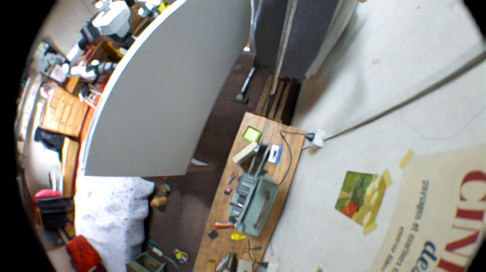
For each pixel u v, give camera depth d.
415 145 0.138
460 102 0.054
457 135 0.060
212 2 0.363
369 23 0.305
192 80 0.511
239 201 0.573
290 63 0.638
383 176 0.194
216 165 1.473
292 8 0.244
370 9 0.286
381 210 0.168
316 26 0.394
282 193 0.755
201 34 0.421
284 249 0.481
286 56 0.603
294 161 0.793
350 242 0.200
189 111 0.578
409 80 0.161
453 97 0.066
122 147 0.269
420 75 0.131
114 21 0.411
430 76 0.102
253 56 1.774
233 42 0.711
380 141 0.231
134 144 0.314
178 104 0.481
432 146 0.103
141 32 1.953
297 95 1.670
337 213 0.292
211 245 0.672
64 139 1.010
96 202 0.900
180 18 0.286
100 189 0.955
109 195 0.942
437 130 0.097
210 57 0.563
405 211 0.118
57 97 0.689
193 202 1.379
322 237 0.300
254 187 0.503
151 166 0.416
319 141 0.546
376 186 0.204
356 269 0.144
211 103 0.777
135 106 0.282
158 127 0.408
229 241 0.685
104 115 0.192
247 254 0.670
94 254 0.623
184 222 1.322
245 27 0.760
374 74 0.287
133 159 0.320
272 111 1.295
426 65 0.113
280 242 0.560
